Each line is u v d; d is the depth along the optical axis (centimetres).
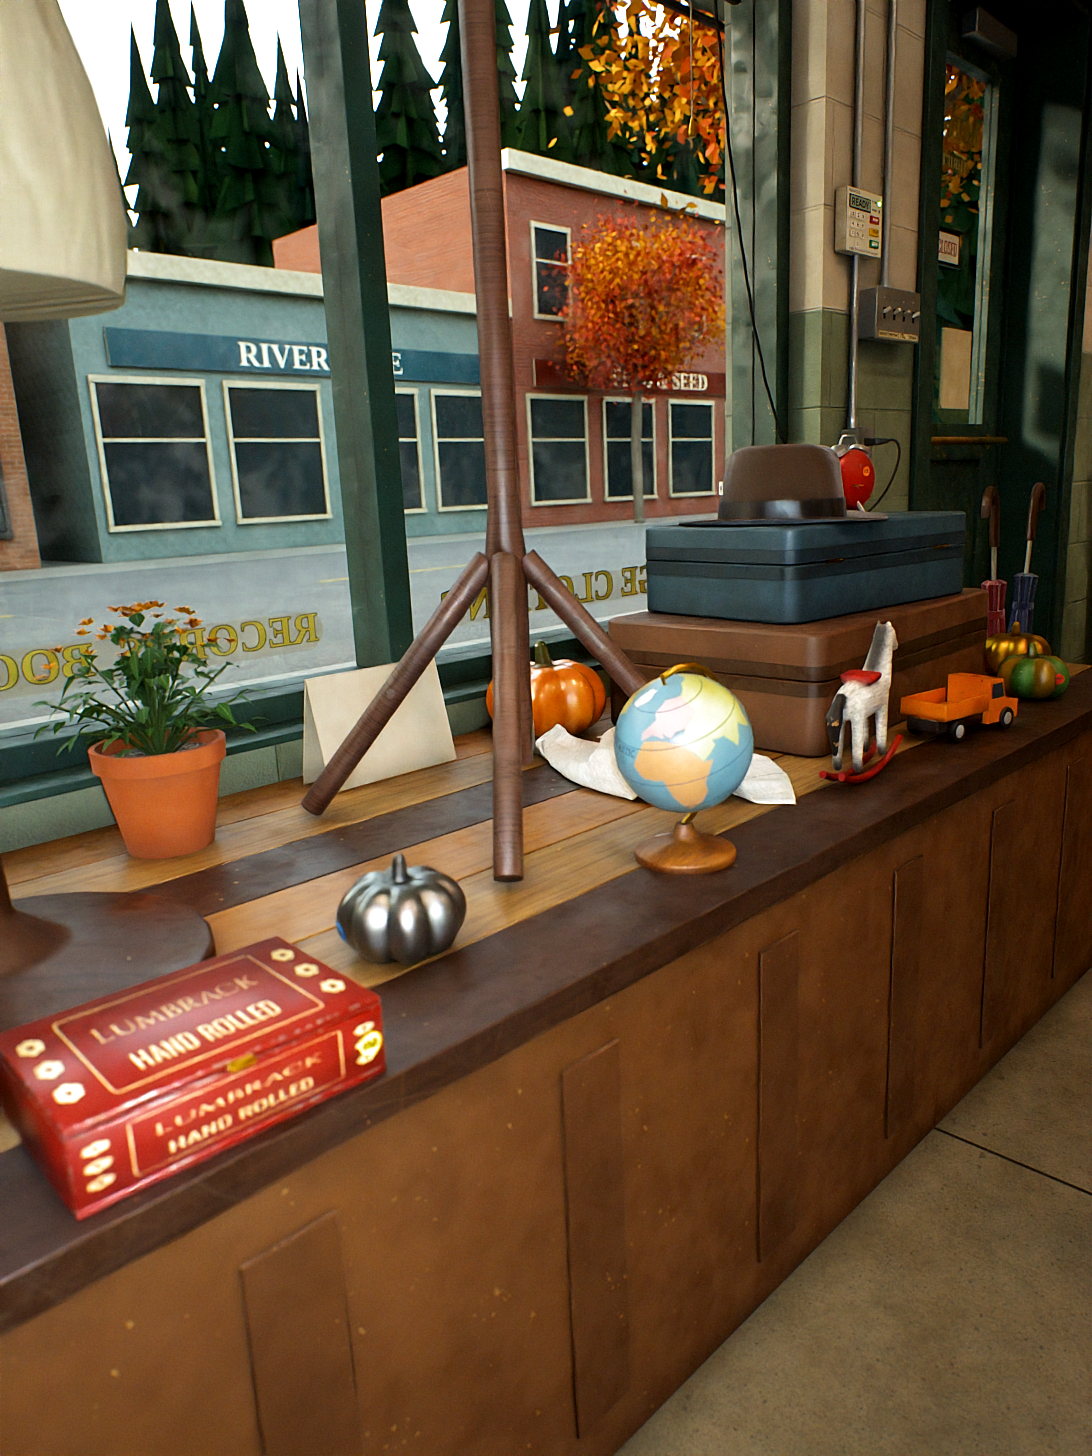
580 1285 86.5
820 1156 115.9
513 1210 79.7
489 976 80.8
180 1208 57.7
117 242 71.2
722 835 110.3
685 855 101.2
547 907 93.7
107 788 109.4
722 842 104.8
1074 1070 150.7
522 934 88.1
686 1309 99.8
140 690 109.0
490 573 114.3
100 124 70.1
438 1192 73.6
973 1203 124.4
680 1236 97.3
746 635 141.5
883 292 225.3
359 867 105.6
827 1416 97.2
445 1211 74.4
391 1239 71.0
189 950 82.1
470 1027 73.3
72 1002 73.3
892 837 115.4
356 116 144.4
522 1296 81.9
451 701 159.2
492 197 105.4
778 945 102.3
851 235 215.9
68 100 66.0
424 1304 74.1
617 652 116.8
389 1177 70.1
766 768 134.1
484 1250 77.9
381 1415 72.6
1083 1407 96.9
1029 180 313.0
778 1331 107.1
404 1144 70.7
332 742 132.9
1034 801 149.7
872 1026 121.0
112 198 70.3
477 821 118.6
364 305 149.3
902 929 122.4
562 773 134.5
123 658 109.5
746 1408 98.4
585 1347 88.2
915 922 124.8
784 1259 113.0
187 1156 59.0
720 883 97.3
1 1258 52.7
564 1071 81.5
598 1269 88.0
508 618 108.5
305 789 134.6
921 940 127.8
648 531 160.5
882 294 225.1
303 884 101.7
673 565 157.5
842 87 212.3
